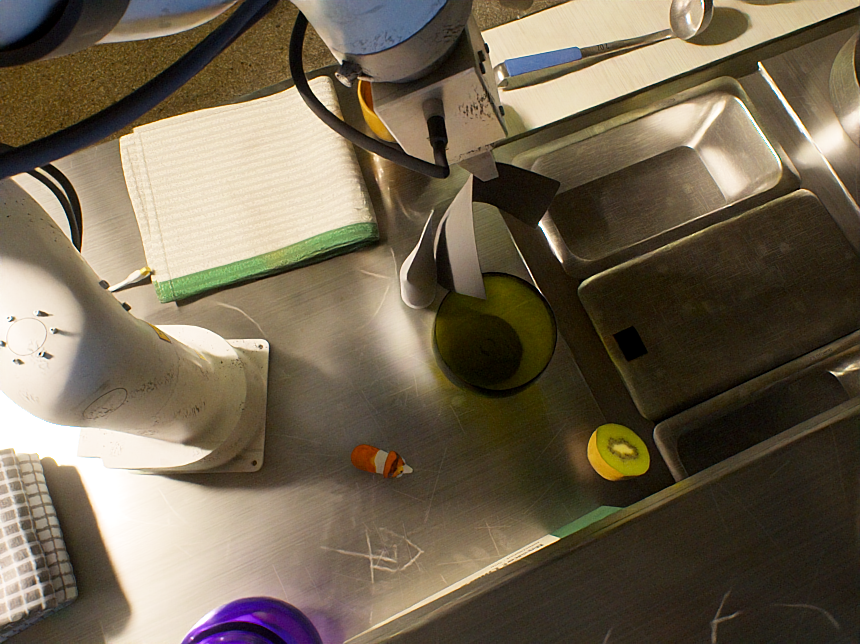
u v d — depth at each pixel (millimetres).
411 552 561
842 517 313
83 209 648
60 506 565
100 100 1729
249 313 621
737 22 794
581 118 753
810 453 322
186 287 612
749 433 746
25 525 506
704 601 300
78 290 345
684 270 696
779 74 775
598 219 821
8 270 333
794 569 305
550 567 303
